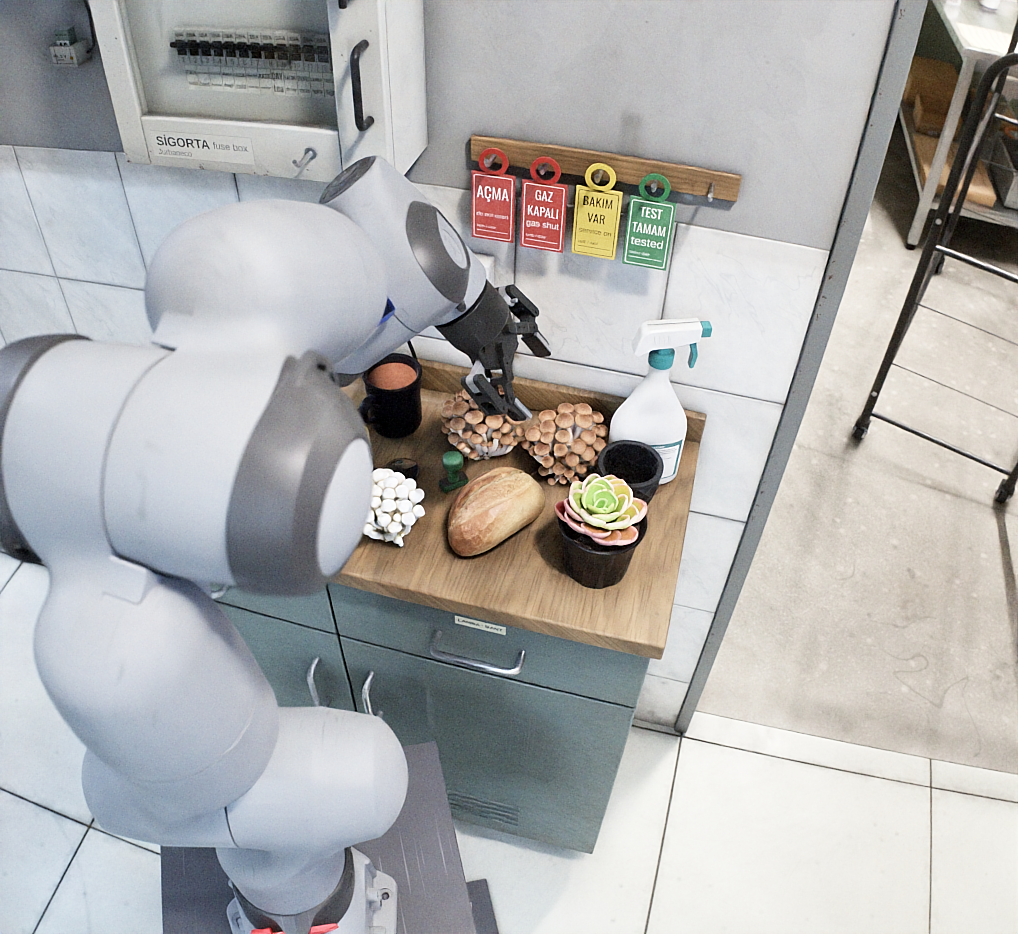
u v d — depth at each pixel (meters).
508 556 1.154
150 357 0.405
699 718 1.970
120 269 1.397
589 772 1.381
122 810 0.582
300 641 1.326
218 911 0.876
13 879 1.646
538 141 1.054
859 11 0.835
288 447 0.378
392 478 1.134
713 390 1.254
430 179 1.133
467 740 1.412
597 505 1.074
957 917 1.622
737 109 0.955
